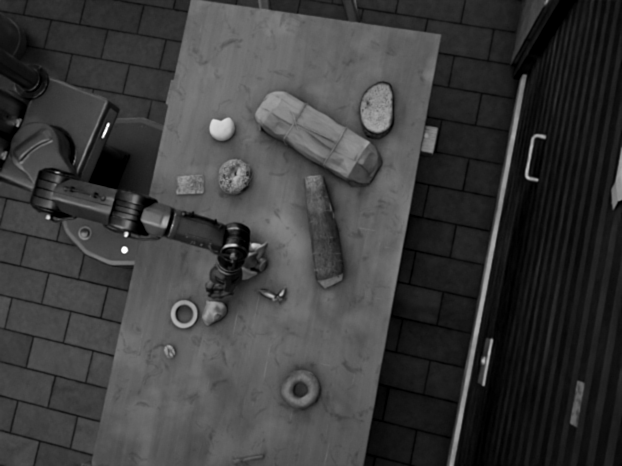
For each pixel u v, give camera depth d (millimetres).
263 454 1739
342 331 1749
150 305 1819
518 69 2412
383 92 1786
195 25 1892
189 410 1775
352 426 1719
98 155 1754
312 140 1741
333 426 1725
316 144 1739
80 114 1710
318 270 1701
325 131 1735
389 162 1782
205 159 1845
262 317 1778
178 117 1868
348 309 1753
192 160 1849
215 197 1830
